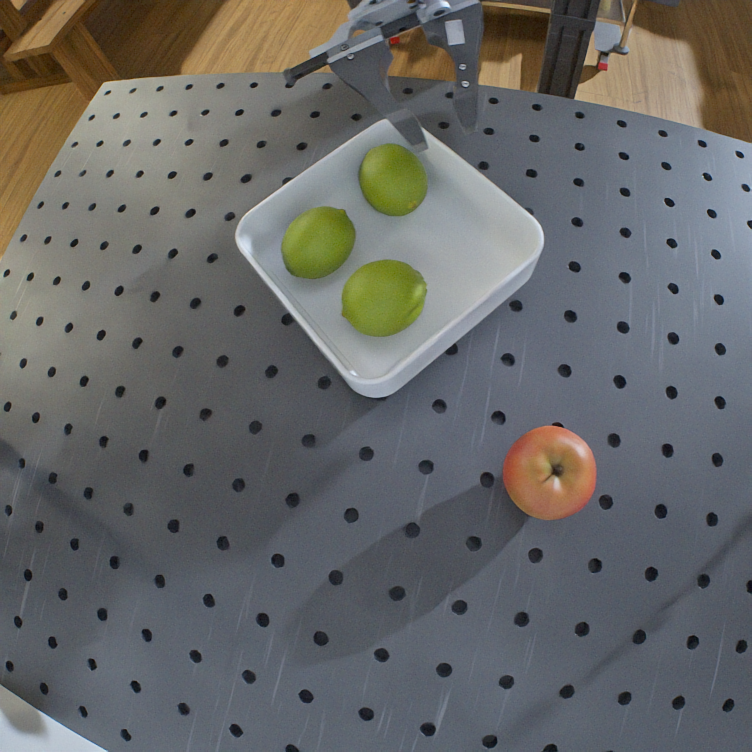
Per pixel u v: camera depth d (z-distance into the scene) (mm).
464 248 434
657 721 297
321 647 352
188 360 445
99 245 507
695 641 317
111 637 370
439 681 333
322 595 366
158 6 2024
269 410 419
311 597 366
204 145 533
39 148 1774
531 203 453
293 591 369
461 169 404
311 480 396
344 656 348
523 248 405
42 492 422
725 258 410
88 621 377
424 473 398
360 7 270
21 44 1342
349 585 366
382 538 375
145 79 600
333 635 354
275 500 394
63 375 460
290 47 1731
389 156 407
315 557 376
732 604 316
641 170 452
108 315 474
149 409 434
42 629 378
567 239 436
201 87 573
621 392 386
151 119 566
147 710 347
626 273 420
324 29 1746
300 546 380
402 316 379
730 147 450
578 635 336
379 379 347
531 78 1528
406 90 526
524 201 455
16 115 1908
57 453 433
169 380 441
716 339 387
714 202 430
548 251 434
